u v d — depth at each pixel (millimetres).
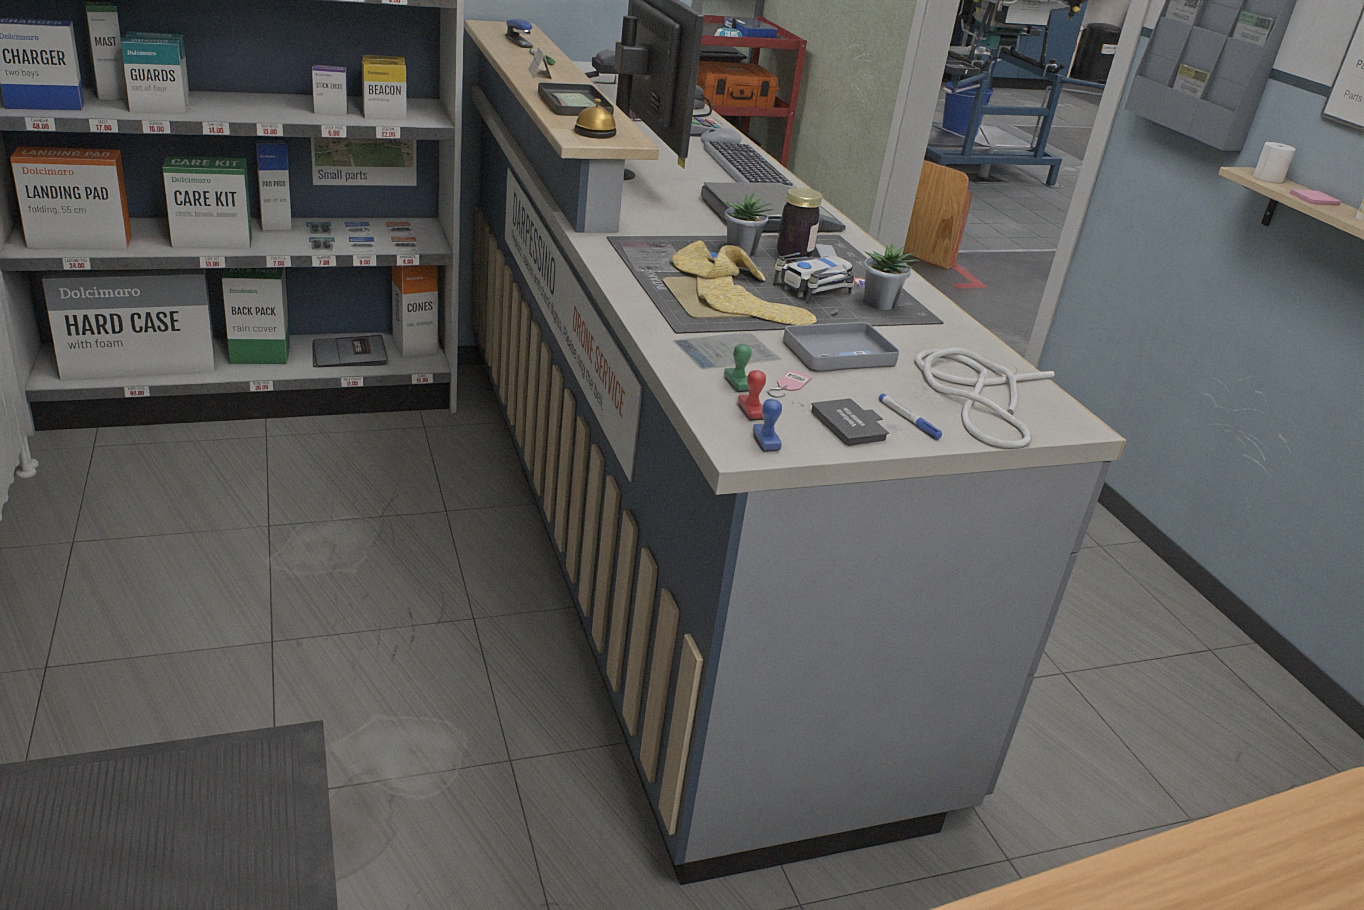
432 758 2250
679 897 2032
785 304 2096
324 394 3325
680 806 1918
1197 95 2901
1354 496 2602
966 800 2150
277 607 2592
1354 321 2575
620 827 2154
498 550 2876
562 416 2573
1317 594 2712
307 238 3180
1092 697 2637
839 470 1622
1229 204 2892
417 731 2308
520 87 2564
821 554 1697
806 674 1824
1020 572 1862
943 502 1722
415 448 3259
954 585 1827
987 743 2077
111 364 3117
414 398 3424
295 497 2978
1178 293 3075
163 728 2239
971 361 1947
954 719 2009
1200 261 2994
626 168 2743
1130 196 3225
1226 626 2942
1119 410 3321
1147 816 2330
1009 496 1761
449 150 3142
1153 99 3032
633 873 2066
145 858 1971
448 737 2304
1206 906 1231
